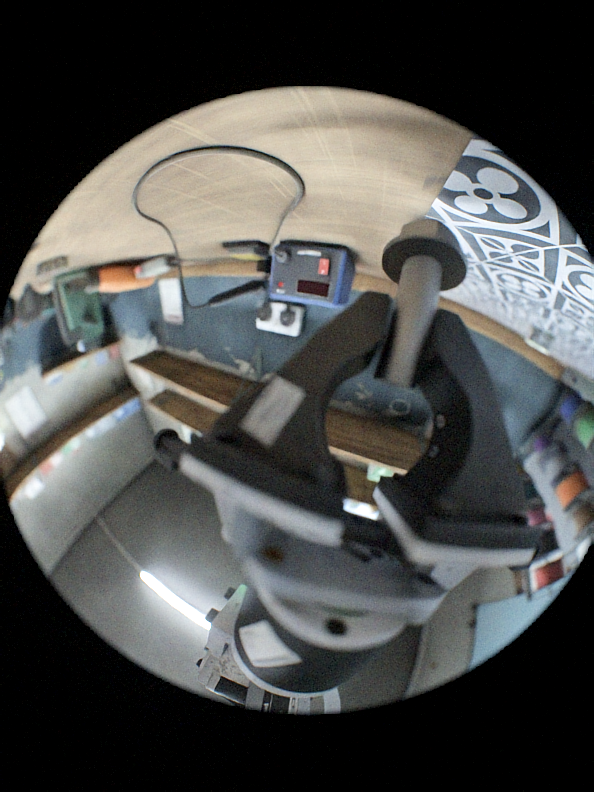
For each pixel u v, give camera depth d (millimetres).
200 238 198
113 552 803
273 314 506
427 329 51
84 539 721
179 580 879
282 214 123
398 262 55
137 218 84
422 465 55
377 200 75
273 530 58
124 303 778
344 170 52
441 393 52
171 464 59
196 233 171
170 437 66
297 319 492
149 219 91
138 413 1438
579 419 170
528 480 307
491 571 585
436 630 585
